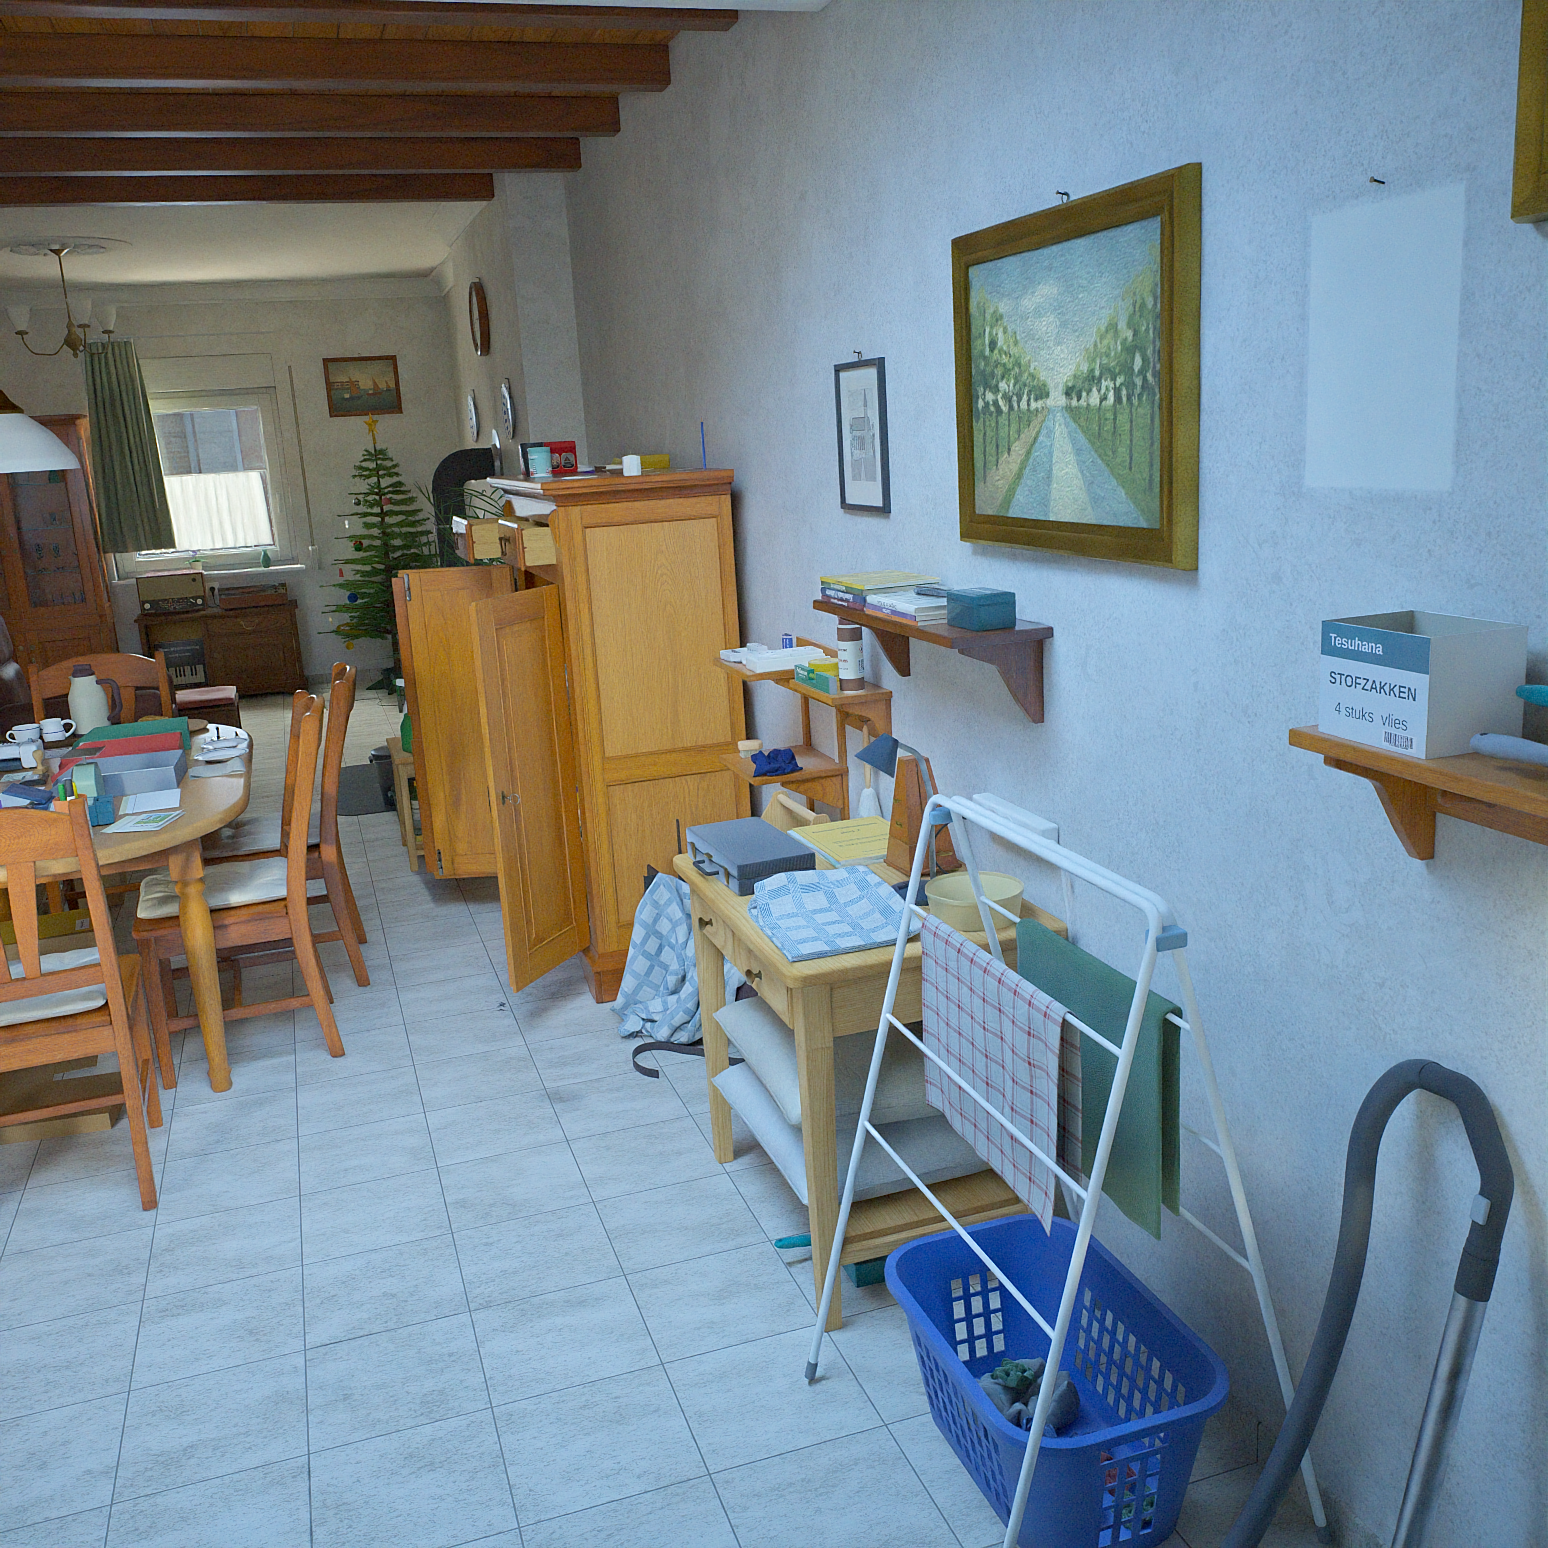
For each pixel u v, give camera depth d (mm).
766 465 3963
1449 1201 1809
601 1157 3371
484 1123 3574
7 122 4415
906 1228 2708
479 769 4980
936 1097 2379
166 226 7202
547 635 4050
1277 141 1858
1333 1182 2022
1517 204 1480
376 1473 2377
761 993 2710
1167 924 1797
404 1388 2587
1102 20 2191
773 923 2674
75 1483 2397
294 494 10187
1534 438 1539
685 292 4491
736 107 3819
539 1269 2932
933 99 2748
